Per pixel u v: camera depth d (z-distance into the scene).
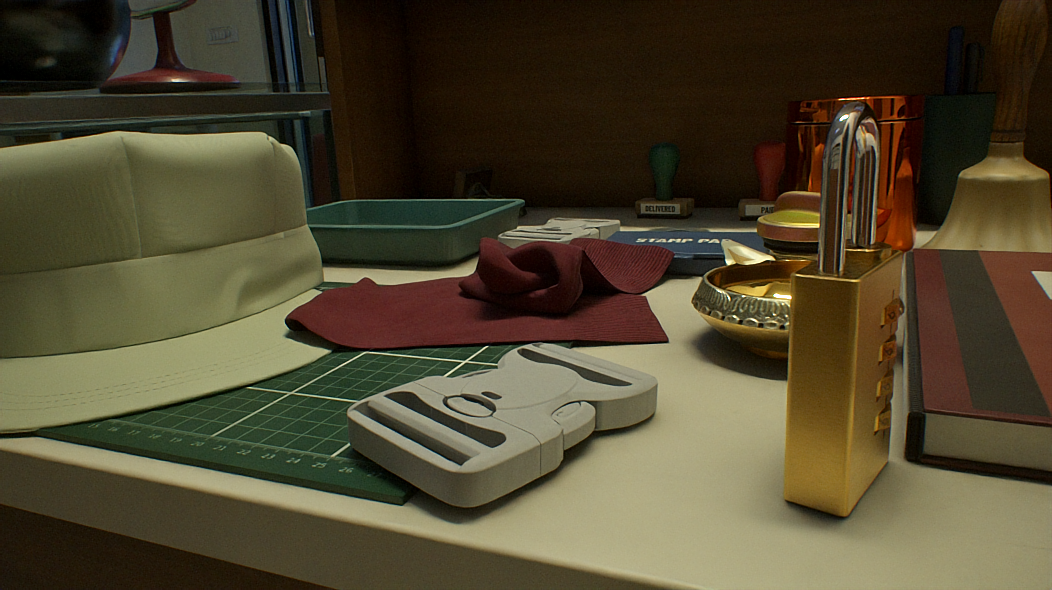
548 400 0.232
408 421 0.221
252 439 0.248
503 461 0.199
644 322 0.352
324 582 0.211
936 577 0.163
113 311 0.318
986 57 0.601
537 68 0.753
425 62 0.801
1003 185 0.410
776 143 0.609
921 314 0.293
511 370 0.256
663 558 0.176
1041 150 0.601
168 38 0.748
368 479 0.216
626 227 0.631
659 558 0.176
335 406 0.272
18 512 0.296
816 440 0.187
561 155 0.765
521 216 0.721
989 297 0.309
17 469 0.259
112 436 0.256
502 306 0.383
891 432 0.233
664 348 0.322
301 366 0.315
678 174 0.722
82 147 0.310
